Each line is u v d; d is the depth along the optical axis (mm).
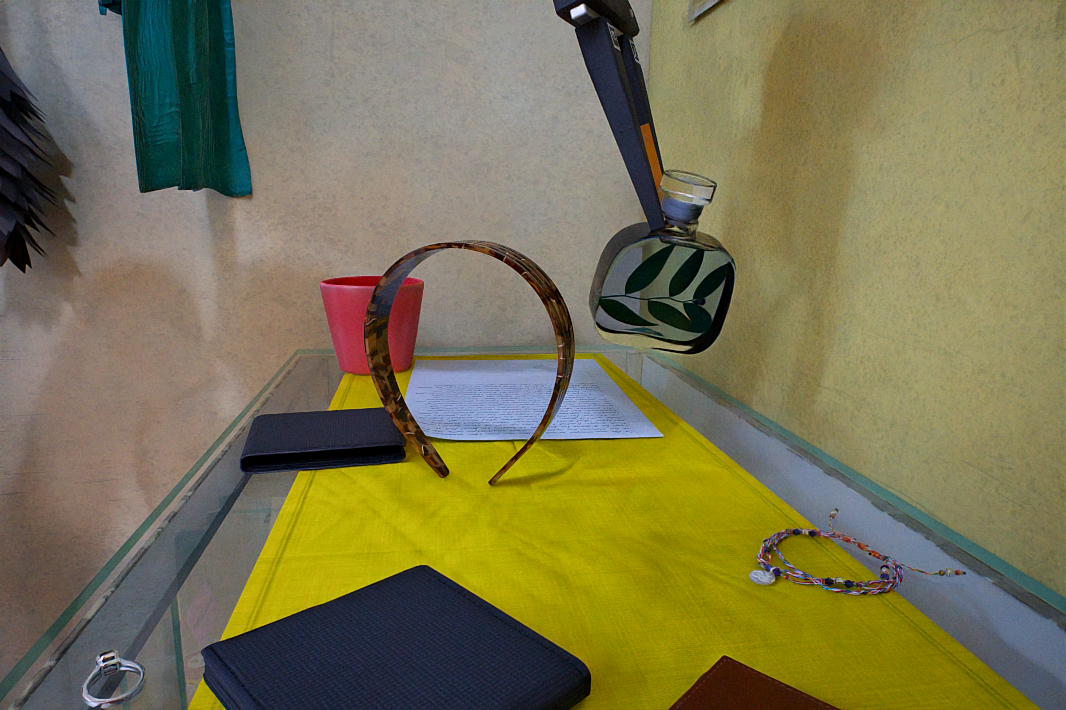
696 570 344
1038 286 341
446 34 866
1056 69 330
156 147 702
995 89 365
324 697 229
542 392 674
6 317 848
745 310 652
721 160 699
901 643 288
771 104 597
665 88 855
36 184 799
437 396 653
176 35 730
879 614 309
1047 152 335
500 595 319
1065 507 329
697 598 319
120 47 810
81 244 846
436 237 914
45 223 834
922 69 417
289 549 358
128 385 888
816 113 530
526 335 962
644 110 475
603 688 258
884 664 274
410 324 735
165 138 706
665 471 475
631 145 439
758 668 271
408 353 748
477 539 372
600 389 690
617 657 276
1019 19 349
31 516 901
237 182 859
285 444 471
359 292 697
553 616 303
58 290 852
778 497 435
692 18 751
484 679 239
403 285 713
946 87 399
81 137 822
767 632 294
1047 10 334
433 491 435
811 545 372
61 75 806
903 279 437
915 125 424
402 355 740
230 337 897
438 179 900
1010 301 358
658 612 307
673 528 390
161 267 866
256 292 891
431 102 879
